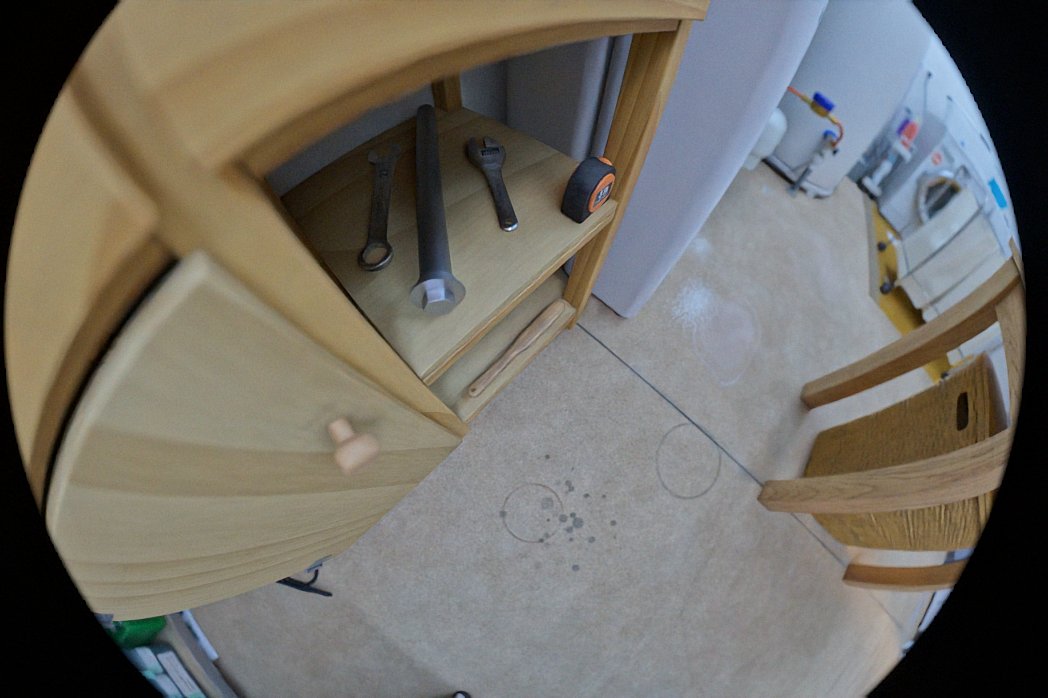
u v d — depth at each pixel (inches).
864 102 23.14
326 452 7.43
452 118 18.97
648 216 19.41
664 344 29.48
